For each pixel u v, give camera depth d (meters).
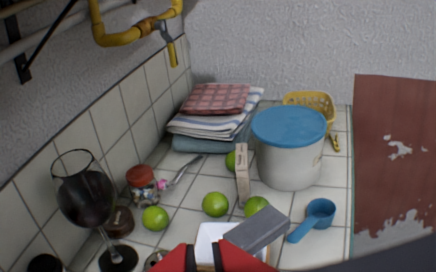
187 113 0.823
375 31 0.819
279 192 0.672
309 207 0.589
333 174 0.698
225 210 0.610
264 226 0.504
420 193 1.036
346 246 0.528
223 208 0.605
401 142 0.963
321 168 0.721
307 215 0.607
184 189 0.711
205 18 0.949
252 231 0.498
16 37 0.411
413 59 0.819
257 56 0.968
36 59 0.467
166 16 0.662
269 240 0.498
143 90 0.785
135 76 0.746
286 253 0.537
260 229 0.499
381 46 0.835
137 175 0.645
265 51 0.952
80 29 0.563
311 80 0.956
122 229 0.587
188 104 0.843
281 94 1.010
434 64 0.802
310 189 0.668
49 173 0.501
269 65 0.972
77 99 0.579
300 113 0.690
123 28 0.697
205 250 0.525
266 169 0.666
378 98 0.917
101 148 0.643
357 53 0.869
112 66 0.676
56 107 0.526
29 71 0.449
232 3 0.902
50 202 0.503
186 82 1.019
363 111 0.954
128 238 0.599
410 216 1.101
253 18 0.909
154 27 0.592
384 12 0.782
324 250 0.530
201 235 0.535
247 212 0.584
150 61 0.804
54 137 0.513
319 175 0.701
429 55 0.795
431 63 0.804
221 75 1.035
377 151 1.008
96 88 0.631
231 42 0.968
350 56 0.881
